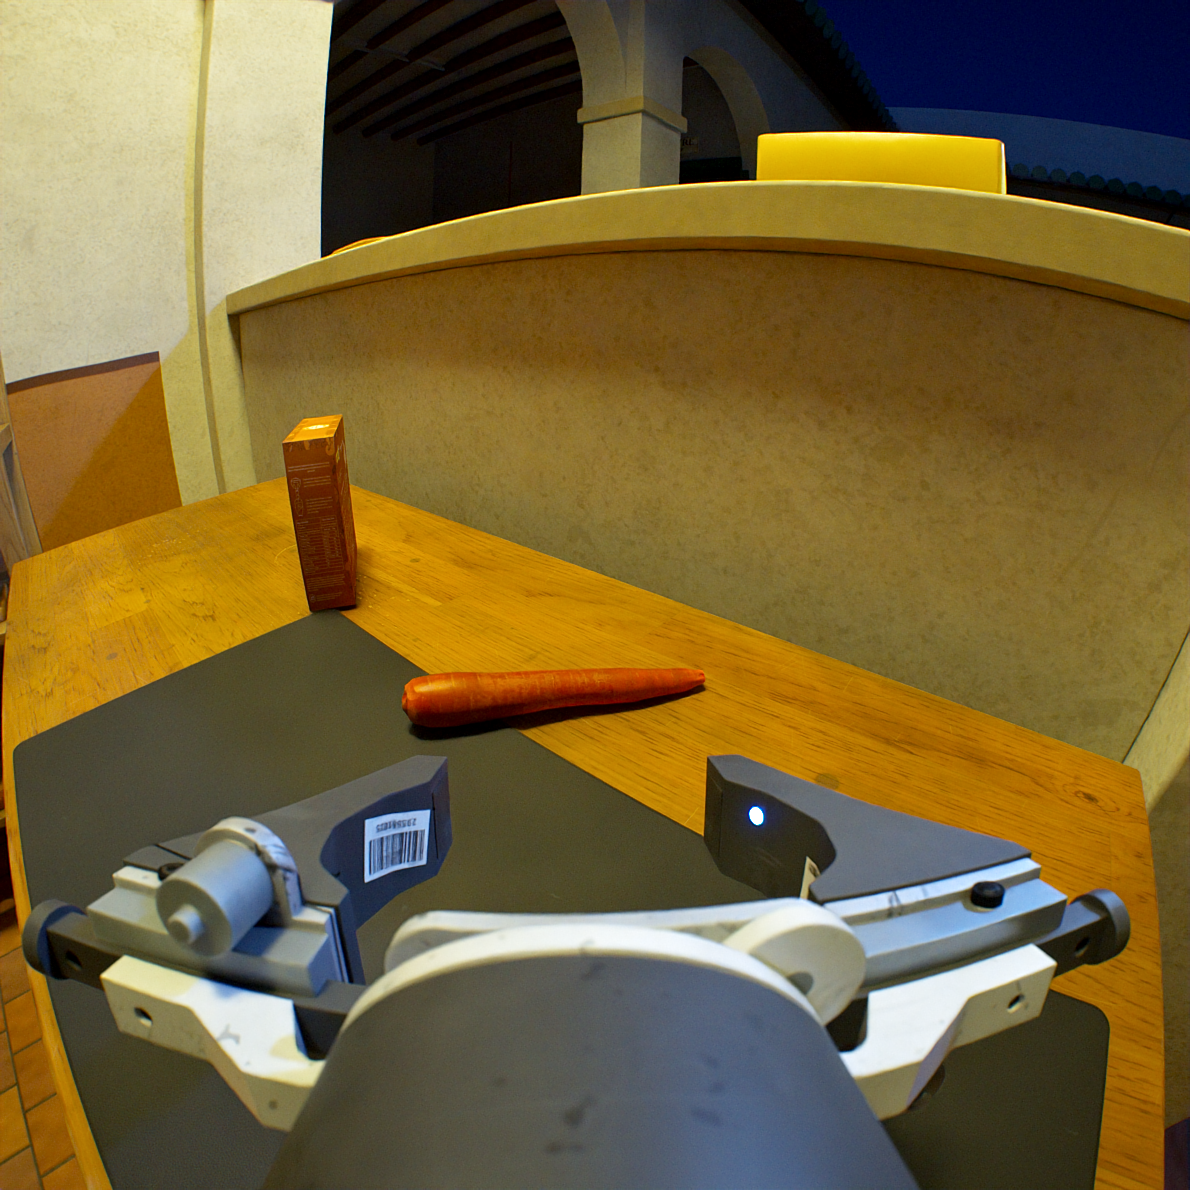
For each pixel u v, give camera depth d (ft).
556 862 0.722
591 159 6.494
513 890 0.675
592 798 0.835
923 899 0.226
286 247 3.476
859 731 0.997
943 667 1.320
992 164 0.919
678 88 6.140
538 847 0.744
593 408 1.756
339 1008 0.182
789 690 1.118
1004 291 0.951
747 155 9.454
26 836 0.573
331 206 12.830
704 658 1.221
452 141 13.936
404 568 1.583
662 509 1.723
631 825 0.788
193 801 0.731
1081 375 0.906
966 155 0.946
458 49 8.376
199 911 0.169
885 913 0.225
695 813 0.826
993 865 0.242
